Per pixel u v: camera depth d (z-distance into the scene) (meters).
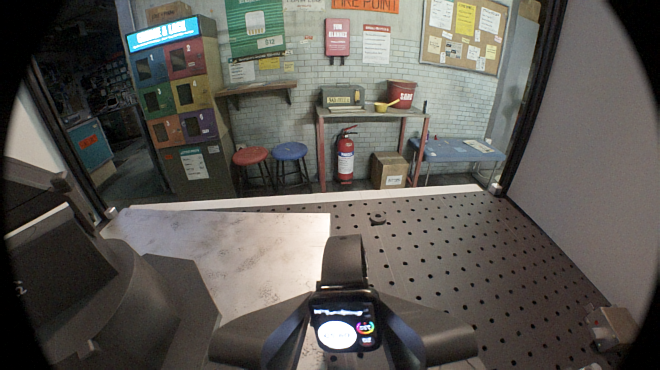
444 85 1.695
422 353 0.056
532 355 0.142
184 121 1.304
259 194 1.939
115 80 3.307
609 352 0.118
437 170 2.224
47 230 0.077
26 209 0.063
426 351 0.054
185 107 1.252
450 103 1.800
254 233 0.281
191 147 1.442
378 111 1.396
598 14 0.140
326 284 0.106
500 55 1.522
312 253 0.255
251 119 1.674
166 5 0.890
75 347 0.071
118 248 0.142
